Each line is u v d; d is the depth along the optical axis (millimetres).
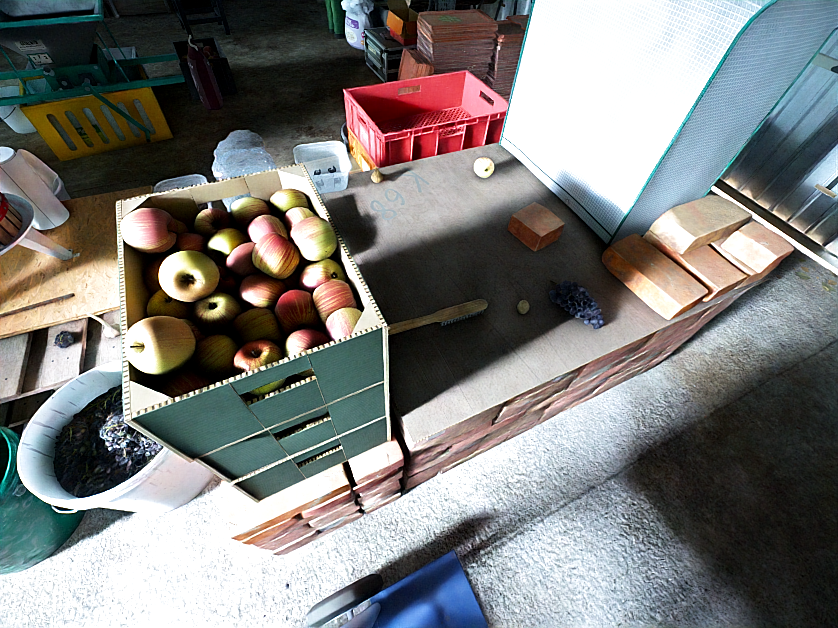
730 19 713
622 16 883
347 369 522
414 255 1061
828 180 1891
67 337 1157
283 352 502
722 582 1114
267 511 765
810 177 1965
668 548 1159
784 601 1095
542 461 1295
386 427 782
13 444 939
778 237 999
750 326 1706
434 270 1031
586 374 1060
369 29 3001
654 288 962
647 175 948
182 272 487
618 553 1144
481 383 834
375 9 3329
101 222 1468
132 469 949
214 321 511
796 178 2016
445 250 1080
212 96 2488
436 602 1043
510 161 1379
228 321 521
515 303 977
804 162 1968
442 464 1121
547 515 1195
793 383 1539
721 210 1057
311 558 1093
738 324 1709
